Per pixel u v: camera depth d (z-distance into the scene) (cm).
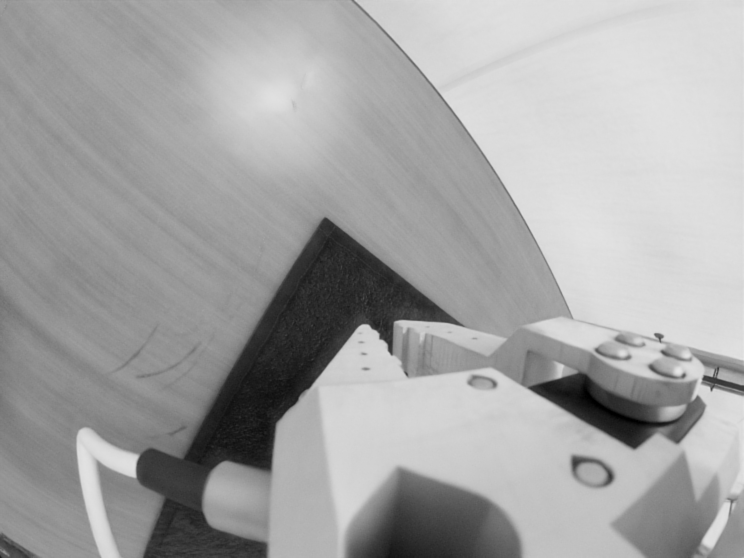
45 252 8.9
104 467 11.1
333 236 17.8
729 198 11.6
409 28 19.1
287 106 15.4
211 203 14.1
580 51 13.0
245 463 16.3
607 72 13.0
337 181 17.8
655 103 12.0
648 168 16.5
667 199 17.0
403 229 21.0
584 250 30.7
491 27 15.5
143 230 12.3
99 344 11.3
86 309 10.8
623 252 26.1
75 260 10.2
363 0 18.1
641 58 10.3
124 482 11.8
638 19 8.3
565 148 21.2
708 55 6.3
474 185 24.3
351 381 5.2
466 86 22.0
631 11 8.2
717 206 13.1
